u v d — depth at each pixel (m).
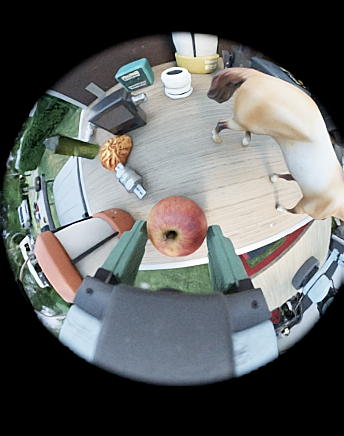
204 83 0.099
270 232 0.141
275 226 0.138
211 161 0.136
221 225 0.152
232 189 0.139
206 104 0.114
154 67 0.091
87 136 0.135
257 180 0.130
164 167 0.147
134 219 0.171
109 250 0.103
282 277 0.210
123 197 0.166
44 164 1.223
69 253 0.056
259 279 0.223
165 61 0.077
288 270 0.202
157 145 0.141
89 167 0.165
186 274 1.066
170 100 0.119
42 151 1.008
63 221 0.356
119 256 0.063
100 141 0.150
